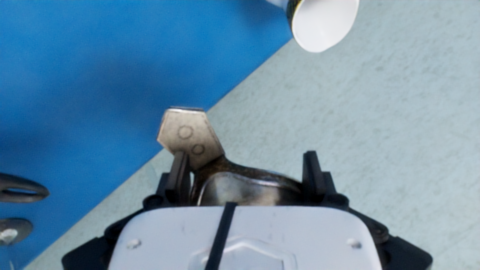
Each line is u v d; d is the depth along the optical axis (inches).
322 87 24.09
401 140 20.95
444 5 22.12
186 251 6.35
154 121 20.07
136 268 6.14
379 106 22.08
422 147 20.35
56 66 15.67
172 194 8.62
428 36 22.01
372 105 22.28
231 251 6.36
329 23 14.62
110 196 29.51
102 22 15.20
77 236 29.81
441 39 21.62
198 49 18.06
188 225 6.86
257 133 25.23
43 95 16.33
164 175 9.58
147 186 28.14
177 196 8.70
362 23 24.19
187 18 16.67
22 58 14.83
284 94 25.20
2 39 14.01
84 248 7.71
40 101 16.46
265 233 6.63
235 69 19.93
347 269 6.01
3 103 15.79
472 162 19.05
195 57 18.31
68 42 15.18
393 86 22.06
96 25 15.18
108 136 19.46
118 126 19.28
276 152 24.17
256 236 6.57
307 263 6.08
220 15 17.28
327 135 22.97
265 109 25.51
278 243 6.43
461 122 19.85
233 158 25.49
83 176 20.69
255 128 25.42
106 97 17.76
